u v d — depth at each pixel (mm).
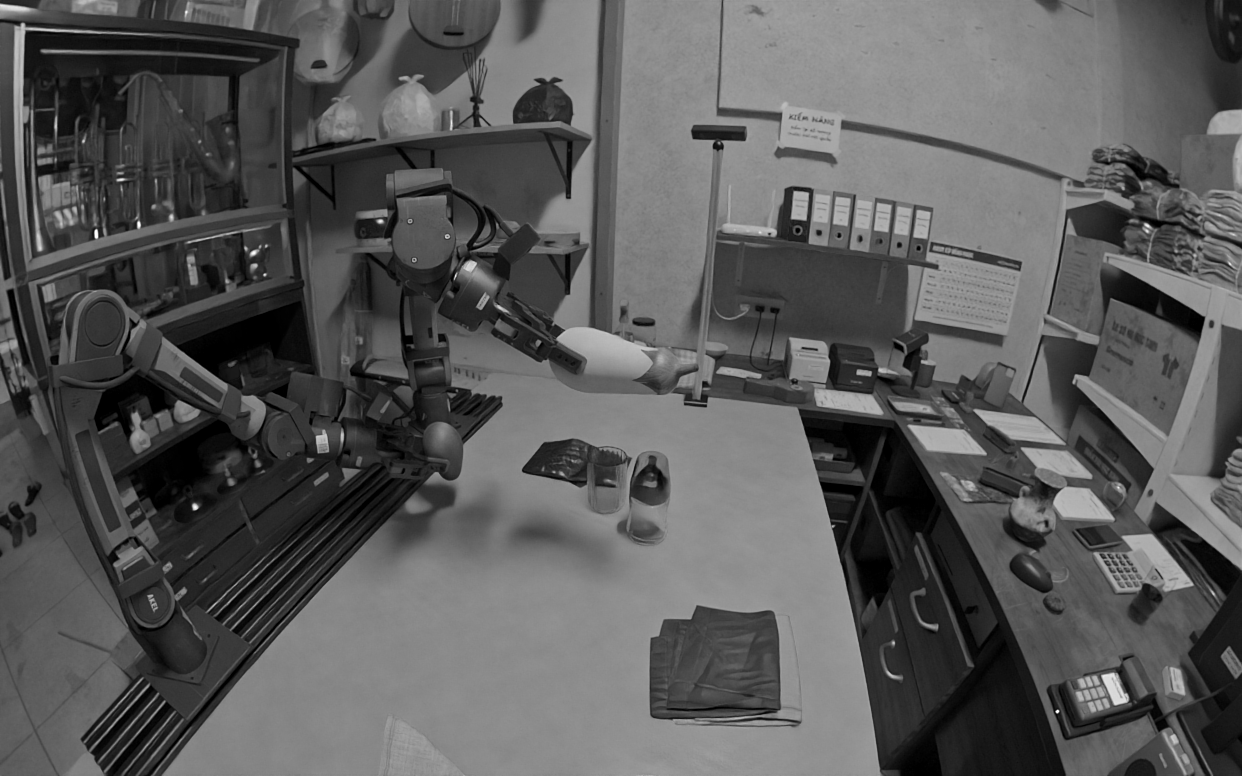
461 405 1040
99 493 241
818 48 1272
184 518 1149
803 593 594
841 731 393
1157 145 975
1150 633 429
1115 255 958
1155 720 287
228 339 1606
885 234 1263
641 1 1352
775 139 1466
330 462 1849
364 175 1839
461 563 623
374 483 735
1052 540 726
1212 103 736
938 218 1428
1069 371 1445
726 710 417
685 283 1743
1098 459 1053
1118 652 426
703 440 1003
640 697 446
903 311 1590
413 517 706
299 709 361
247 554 1374
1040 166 1207
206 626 386
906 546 1145
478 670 462
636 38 1416
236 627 411
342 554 586
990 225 1380
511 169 1706
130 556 263
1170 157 964
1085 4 855
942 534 910
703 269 1708
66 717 485
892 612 1029
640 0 1351
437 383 866
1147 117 947
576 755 377
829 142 1397
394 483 739
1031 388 1519
